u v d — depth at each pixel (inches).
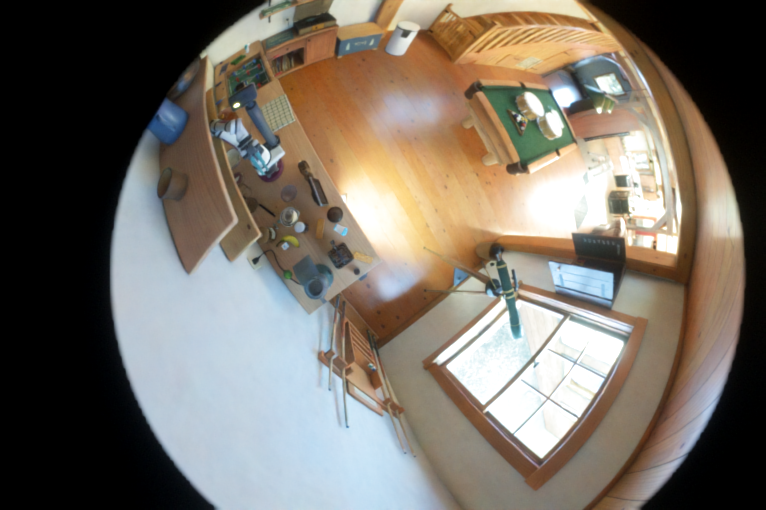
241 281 22.22
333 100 59.60
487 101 56.77
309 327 38.90
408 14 37.86
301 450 11.98
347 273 45.72
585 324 48.04
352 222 44.06
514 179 108.56
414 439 39.81
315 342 36.76
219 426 5.44
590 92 30.60
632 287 40.06
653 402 14.25
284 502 4.16
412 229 88.08
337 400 27.62
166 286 6.25
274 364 19.47
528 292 68.69
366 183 75.80
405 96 72.35
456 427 40.15
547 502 12.78
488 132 67.68
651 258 35.48
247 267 26.04
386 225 82.93
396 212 83.64
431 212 90.31
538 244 82.41
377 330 89.54
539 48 55.96
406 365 69.62
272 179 32.55
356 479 13.94
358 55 54.70
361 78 60.86
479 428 36.60
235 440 5.94
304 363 27.06
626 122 76.57
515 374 48.18
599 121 103.66
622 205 180.66
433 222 91.64
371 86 64.34
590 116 108.30
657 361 19.97
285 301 35.01
